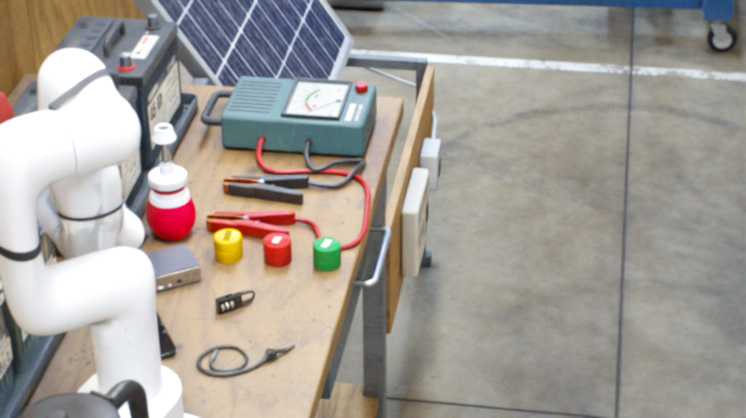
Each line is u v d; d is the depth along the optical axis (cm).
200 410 208.2
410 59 365.3
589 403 348.0
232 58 307.6
